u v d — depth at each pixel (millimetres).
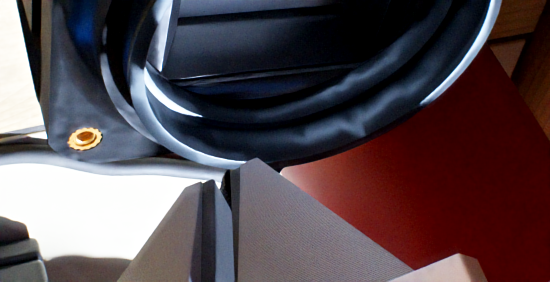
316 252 102
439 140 230
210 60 177
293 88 186
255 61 180
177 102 169
